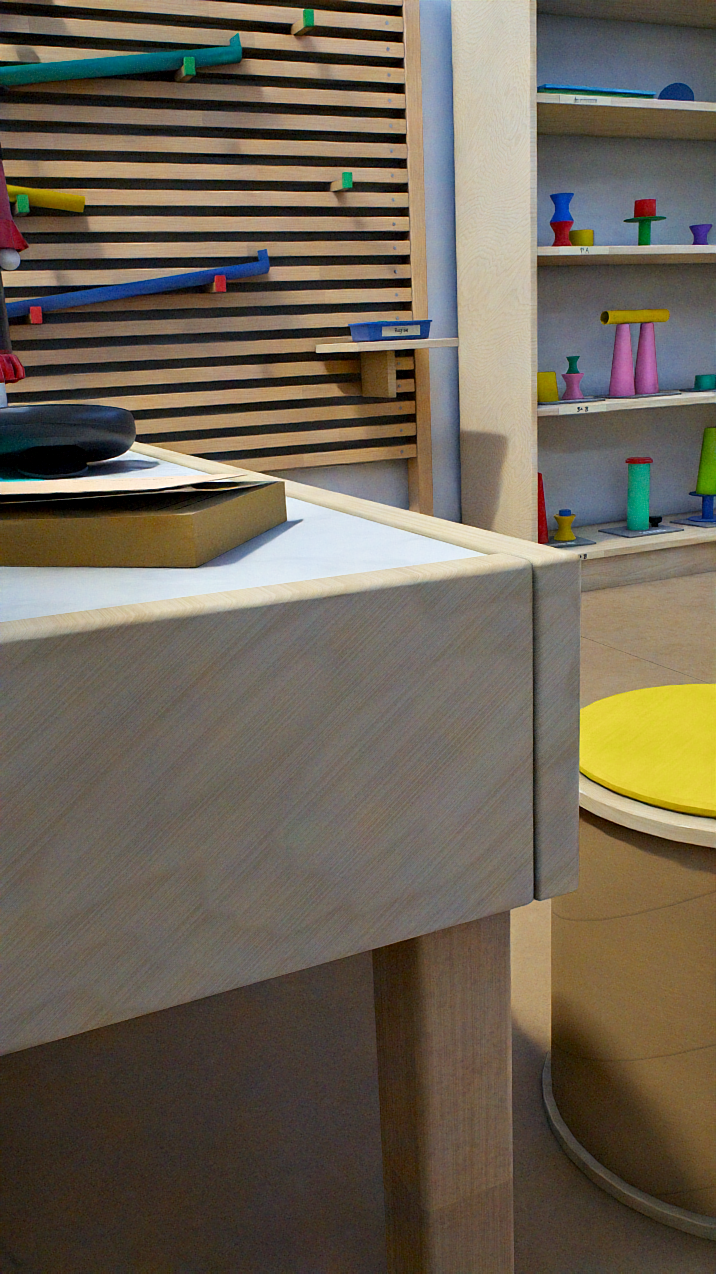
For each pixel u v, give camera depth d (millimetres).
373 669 348
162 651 317
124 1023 994
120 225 2197
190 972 345
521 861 391
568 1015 793
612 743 771
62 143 2119
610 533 2749
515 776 381
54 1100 895
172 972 342
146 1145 839
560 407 2416
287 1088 896
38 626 305
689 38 2699
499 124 2331
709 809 664
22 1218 774
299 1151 825
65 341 2244
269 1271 719
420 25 2446
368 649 345
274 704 336
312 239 2411
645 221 2573
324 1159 816
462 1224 443
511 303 2391
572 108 2308
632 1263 711
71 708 310
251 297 2340
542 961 1061
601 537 2711
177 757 327
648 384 2667
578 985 769
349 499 529
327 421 2522
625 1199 757
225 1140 840
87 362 2229
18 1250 746
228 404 2416
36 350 2185
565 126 2502
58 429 703
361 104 2345
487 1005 423
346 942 367
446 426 2697
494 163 2370
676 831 664
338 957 367
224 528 419
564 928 782
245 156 2292
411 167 2419
